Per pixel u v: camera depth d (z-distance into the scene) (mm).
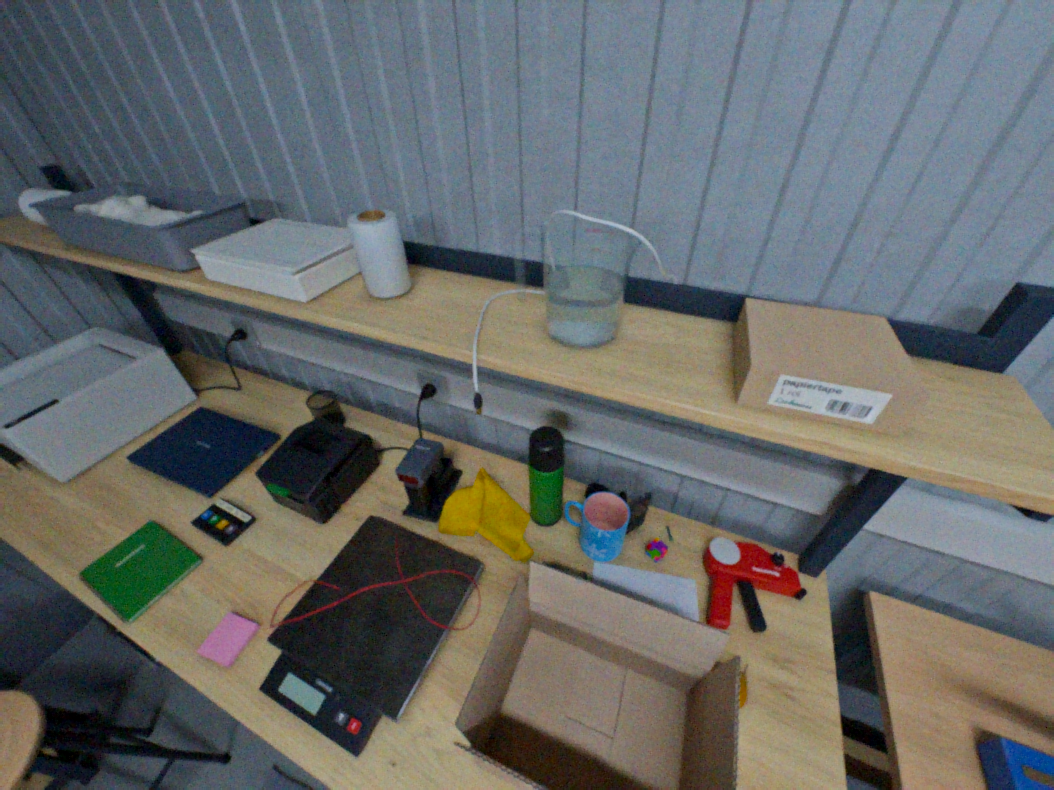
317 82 746
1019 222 485
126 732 1275
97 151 1137
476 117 665
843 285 596
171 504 1015
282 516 984
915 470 395
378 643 730
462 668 735
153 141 1018
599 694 697
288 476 926
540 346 558
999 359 490
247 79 795
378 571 833
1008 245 501
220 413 1236
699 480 947
